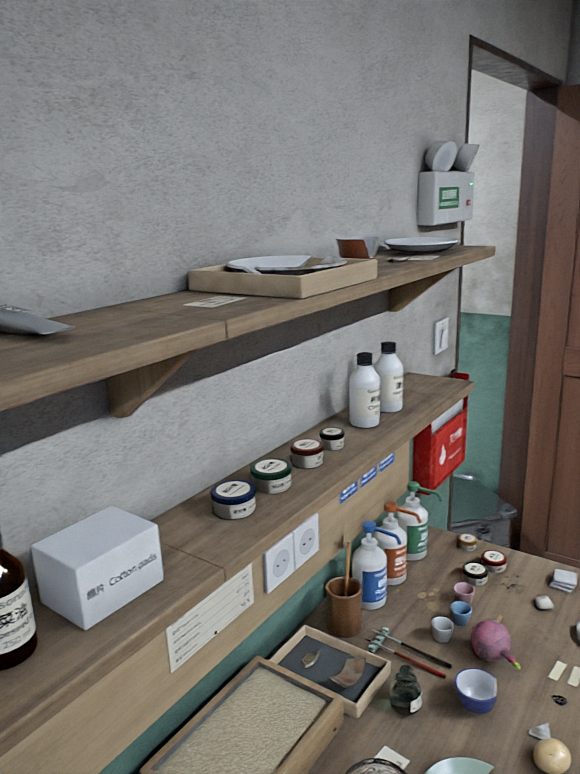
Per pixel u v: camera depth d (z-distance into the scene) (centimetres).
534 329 260.4
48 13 65.0
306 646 119.3
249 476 99.9
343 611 120.3
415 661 114.3
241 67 90.0
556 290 247.0
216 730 97.3
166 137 80.4
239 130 91.6
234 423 100.6
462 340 290.4
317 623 126.9
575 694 106.9
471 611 128.7
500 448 293.8
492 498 280.9
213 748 94.0
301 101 102.9
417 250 120.4
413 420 121.4
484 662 114.8
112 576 67.2
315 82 105.3
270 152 98.2
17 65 63.1
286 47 97.7
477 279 278.7
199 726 98.1
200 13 82.1
